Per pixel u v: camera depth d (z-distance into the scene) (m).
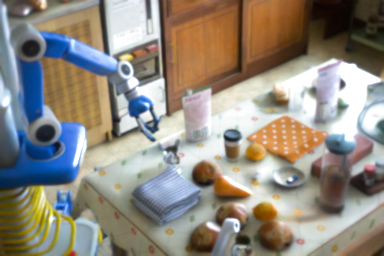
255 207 1.971
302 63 4.248
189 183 2.021
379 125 2.349
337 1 4.487
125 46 3.289
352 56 4.311
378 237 1.738
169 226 1.947
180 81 3.718
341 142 1.858
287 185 2.074
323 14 4.639
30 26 2.005
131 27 3.259
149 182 2.009
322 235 1.897
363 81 2.643
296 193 2.060
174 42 3.552
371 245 1.740
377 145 2.267
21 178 2.154
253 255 1.837
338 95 2.556
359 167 2.164
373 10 4.169
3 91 2.126
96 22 3.120
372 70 4.144
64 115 3.242
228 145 2.162
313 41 4.513
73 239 2.463
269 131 2.344
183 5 3.423
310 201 2.026
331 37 4.558
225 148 2.184
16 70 2.228
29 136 2.121
